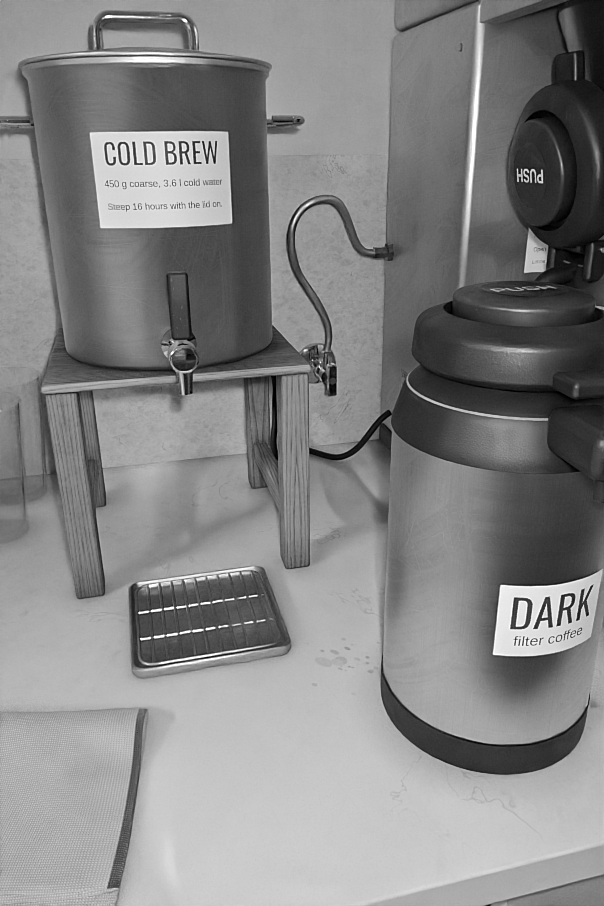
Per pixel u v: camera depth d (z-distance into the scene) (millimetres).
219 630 608
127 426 932
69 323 635
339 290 932
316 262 911
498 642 432
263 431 855
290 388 638
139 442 944
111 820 439
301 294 922
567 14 548
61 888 397
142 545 758
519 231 697
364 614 641
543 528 401
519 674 440
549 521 399
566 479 390
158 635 606
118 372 618
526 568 411
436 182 727
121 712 515
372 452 984
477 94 640
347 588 680
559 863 425
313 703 539
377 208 904
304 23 818
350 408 999
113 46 781
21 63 562
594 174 519
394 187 838
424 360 418
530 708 451
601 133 511
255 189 612
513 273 712
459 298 417
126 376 606
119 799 454
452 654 448
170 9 781
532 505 395
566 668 447
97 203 566
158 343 605
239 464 952
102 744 490
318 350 950
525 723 456
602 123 511
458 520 414
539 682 444
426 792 463
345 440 1016
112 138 544
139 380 601
